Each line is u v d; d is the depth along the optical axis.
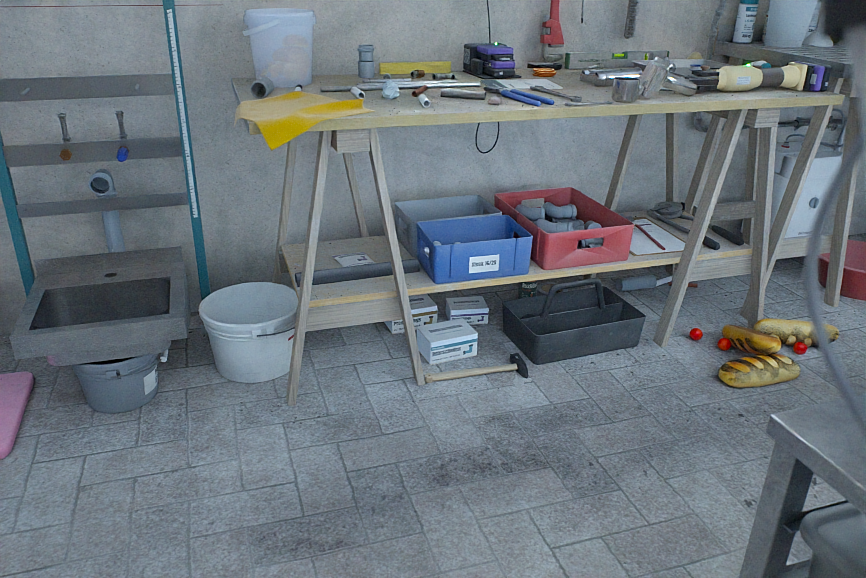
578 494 1.684
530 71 2.361
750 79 2.034
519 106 1.813
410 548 1.523
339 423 1.923
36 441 1.829
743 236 2.998
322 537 1.547
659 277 2.831
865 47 0.233
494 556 1.506
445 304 2.584
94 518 1.586
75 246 2.282
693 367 2.214
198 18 2.120
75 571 1.449
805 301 2.654
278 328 2.040
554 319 2.308
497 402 2.025
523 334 2.239
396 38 2.317
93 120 2.147
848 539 0.932
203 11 2.116
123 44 2.088
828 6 0.235
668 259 2.249
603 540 1.552
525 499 1.666
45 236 2.242
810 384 2.135
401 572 1.463
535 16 2.426
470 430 1.904
